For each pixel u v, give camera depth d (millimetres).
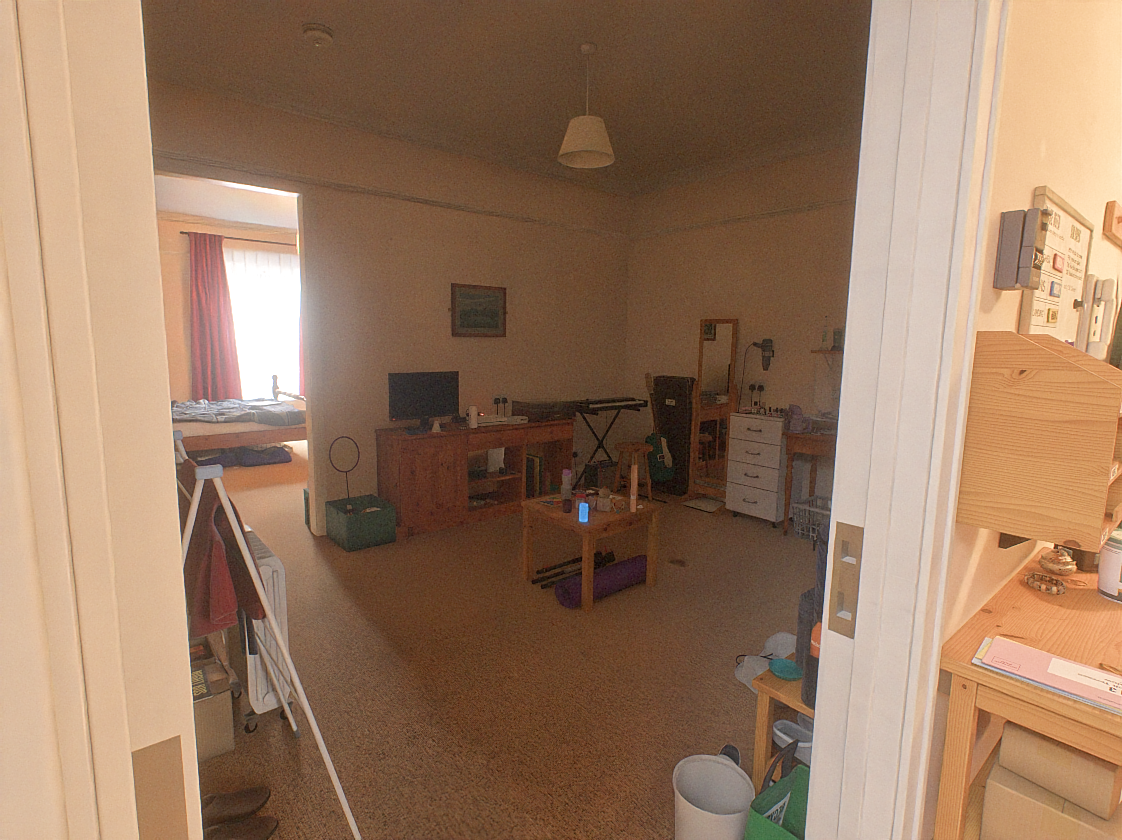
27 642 198
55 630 213
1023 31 883
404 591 3077
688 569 3432
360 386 3993
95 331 310
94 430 246
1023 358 830
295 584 3143
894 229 818
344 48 2886
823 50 2835
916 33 779
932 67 775
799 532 3989
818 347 4206
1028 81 929
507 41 2795
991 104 783
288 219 7156
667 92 3340
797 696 1425
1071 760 896
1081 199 1291
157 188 5726
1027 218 885
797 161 4223
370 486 4121
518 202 4664
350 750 1889
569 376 5228
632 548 3765
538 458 4616
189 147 3215
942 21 768
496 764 1836
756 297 4554
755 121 3757
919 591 848
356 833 1505
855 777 919
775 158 4320
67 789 221
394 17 2600
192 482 1461
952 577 964
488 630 2679
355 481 4045
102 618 255
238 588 1495
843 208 4001
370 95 3444
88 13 295
